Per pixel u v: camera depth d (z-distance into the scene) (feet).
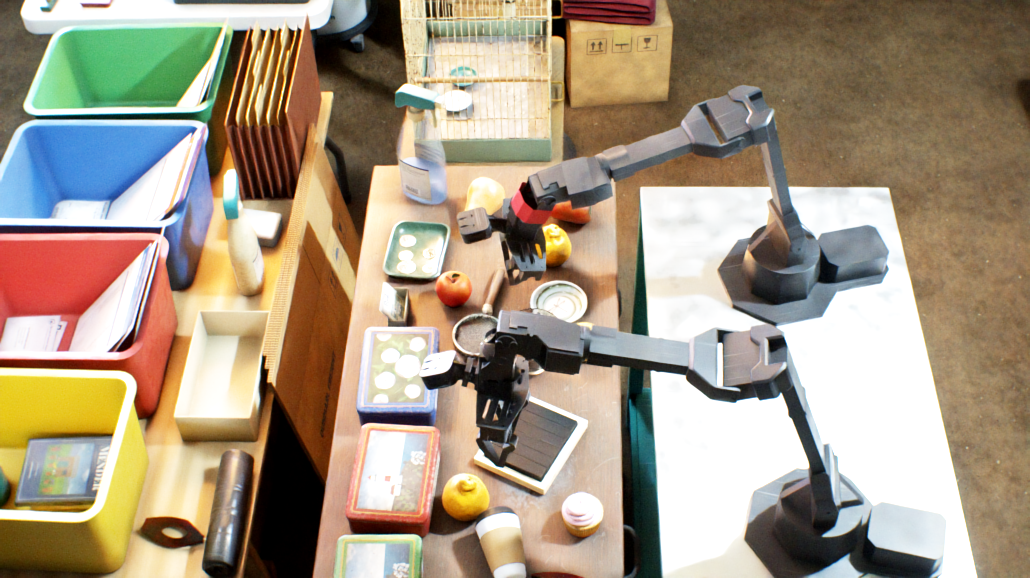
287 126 9.004
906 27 13.299
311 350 8.596
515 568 6.239
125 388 7.335
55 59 9.322
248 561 8.273
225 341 8.351
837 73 12.821
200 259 8.840
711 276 7.746
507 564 6.244
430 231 7.892
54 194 9.158
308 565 9.325
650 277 7.748
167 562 7.305
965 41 13.143
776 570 6.423
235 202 8.058
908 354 7.335
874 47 13.086
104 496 6.788
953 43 13.122
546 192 6.549
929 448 6.914
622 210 11.615
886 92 12.625
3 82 12.986
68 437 7.706
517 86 9.261
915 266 11.124
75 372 7.336
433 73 9.373
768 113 6.539
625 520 9.535
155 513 7.520
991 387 10.263
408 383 6.955
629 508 9.602
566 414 6.952
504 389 5.798
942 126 12.293
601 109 12.509
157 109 8.823
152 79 9.753
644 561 8.756
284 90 8.896
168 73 9.714
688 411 7.105
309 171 9.001
